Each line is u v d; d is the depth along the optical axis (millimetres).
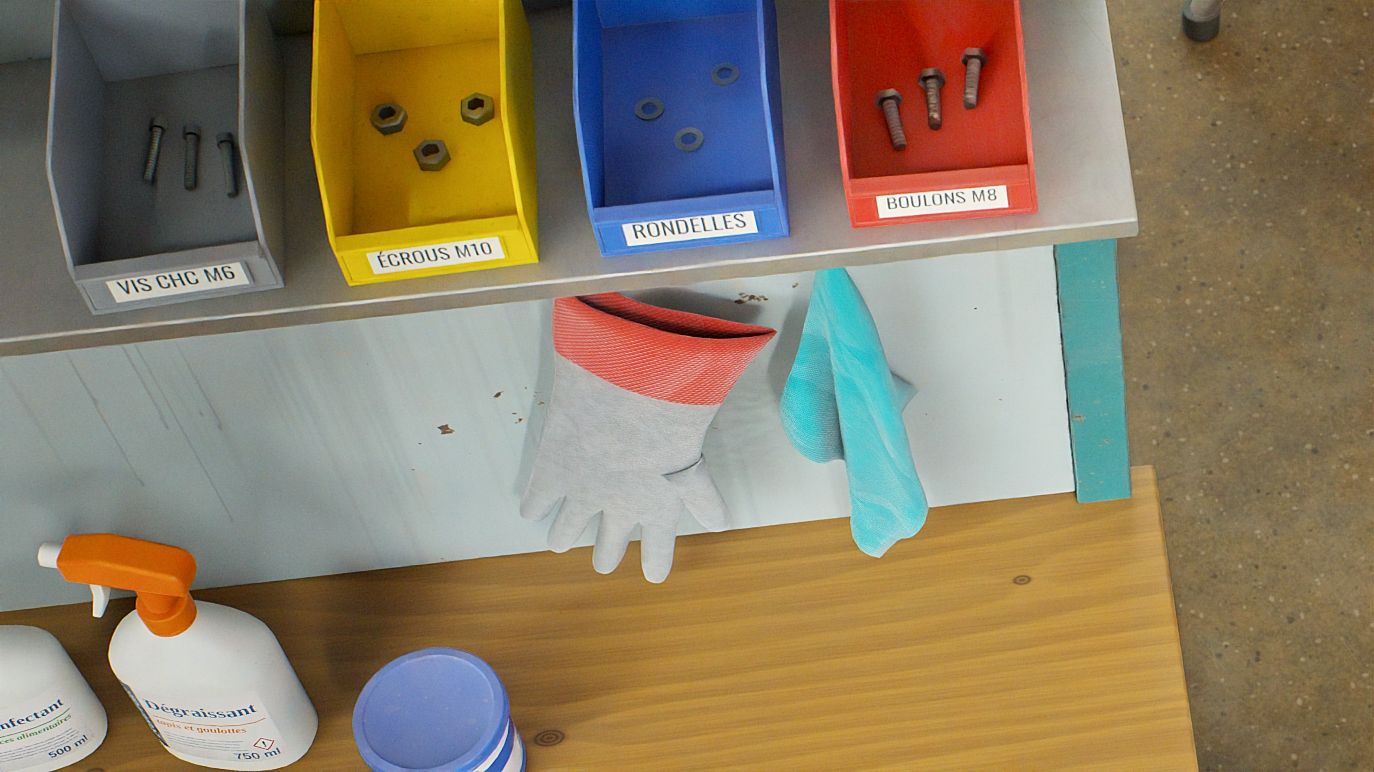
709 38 1562
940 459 1998
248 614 1867
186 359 1800
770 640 1990
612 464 1864
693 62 1552
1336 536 3047
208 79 1550
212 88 1546
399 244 1441
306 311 1469
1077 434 1976
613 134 1524
